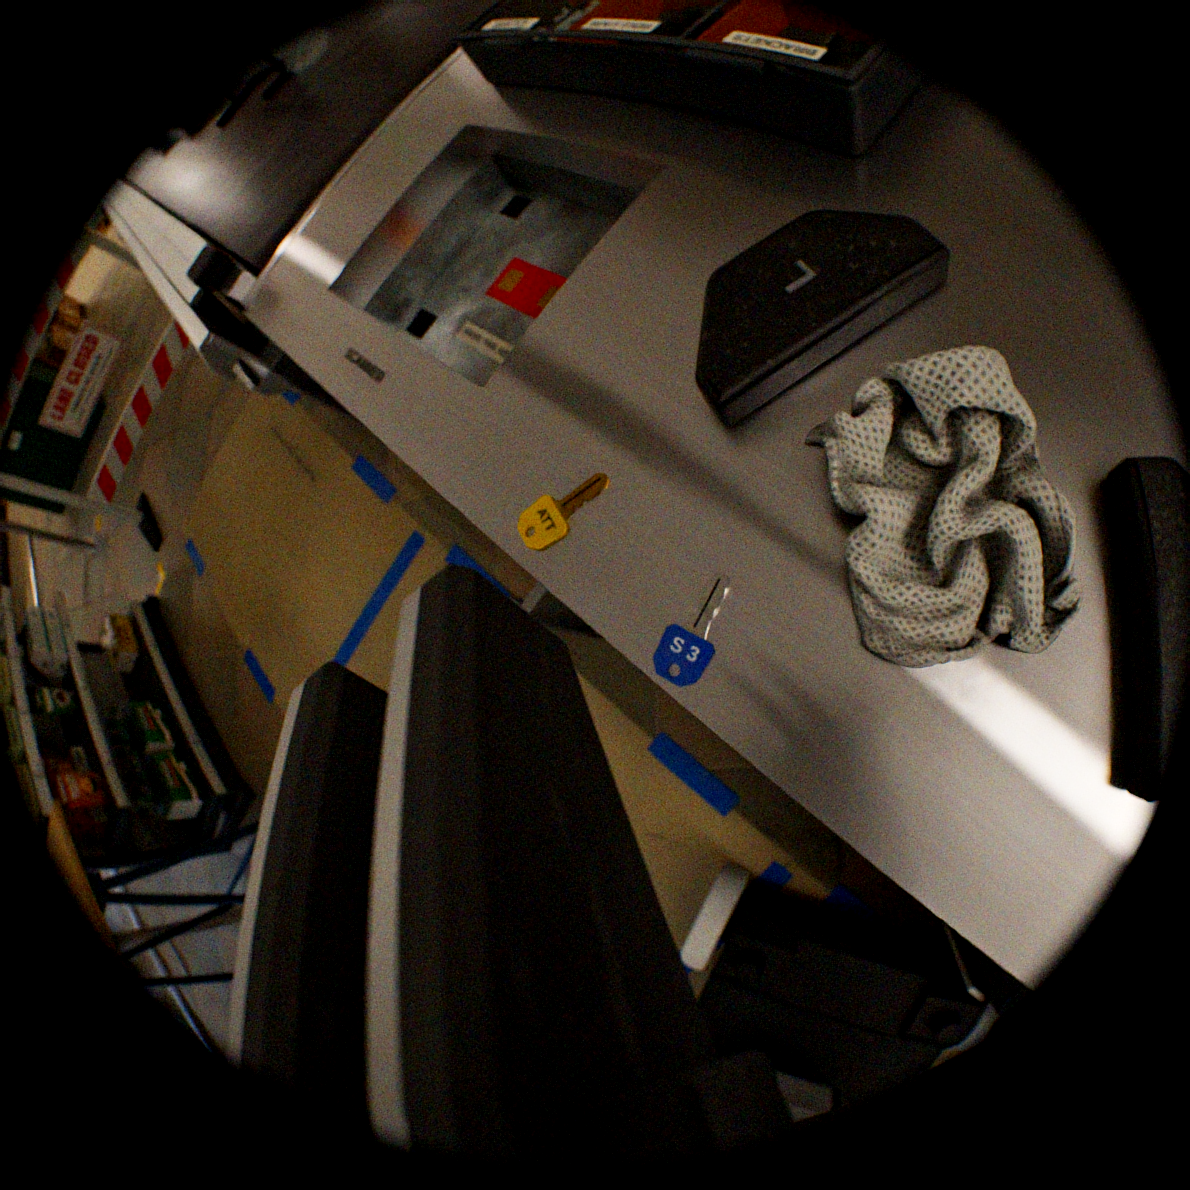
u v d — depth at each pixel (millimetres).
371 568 1459
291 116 551
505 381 312
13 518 3574
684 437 266
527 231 443
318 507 1586
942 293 226
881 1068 664
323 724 59
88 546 2289
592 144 324
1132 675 164
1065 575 172
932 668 208
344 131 467
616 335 290
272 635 1586
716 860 1016
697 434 264
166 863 908
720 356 236
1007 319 211
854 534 207
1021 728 188
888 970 694
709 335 239
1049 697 185
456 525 1376
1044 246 205
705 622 246
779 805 995
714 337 238
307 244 435
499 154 412
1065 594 172
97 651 1770
